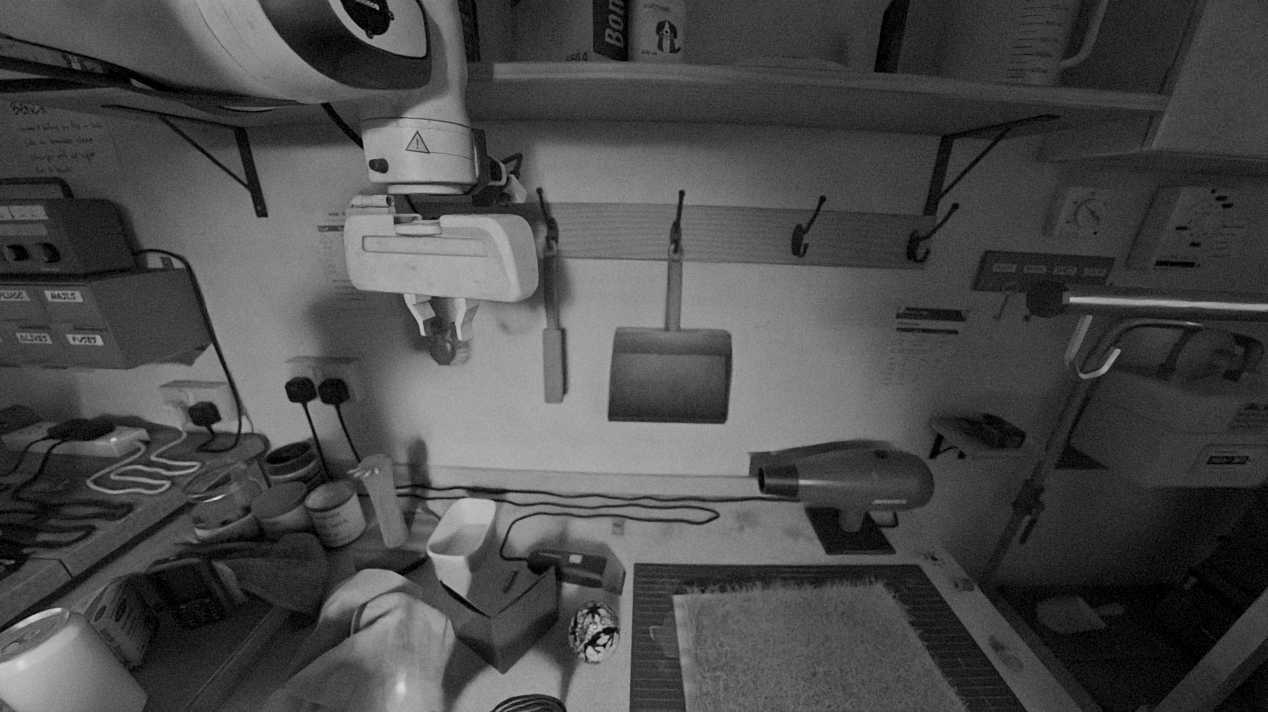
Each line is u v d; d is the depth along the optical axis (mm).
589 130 613
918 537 736
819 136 609
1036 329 717
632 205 635
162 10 187
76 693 343
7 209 555
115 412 827
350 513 677
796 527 764
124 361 609
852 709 445
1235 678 345
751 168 628
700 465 840
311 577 573
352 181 645
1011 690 481
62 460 696
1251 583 718
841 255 656
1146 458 642
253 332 748
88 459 703
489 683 492
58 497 606
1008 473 839
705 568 669
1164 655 789
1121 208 634
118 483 647
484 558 676
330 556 664
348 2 197
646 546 718
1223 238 643
